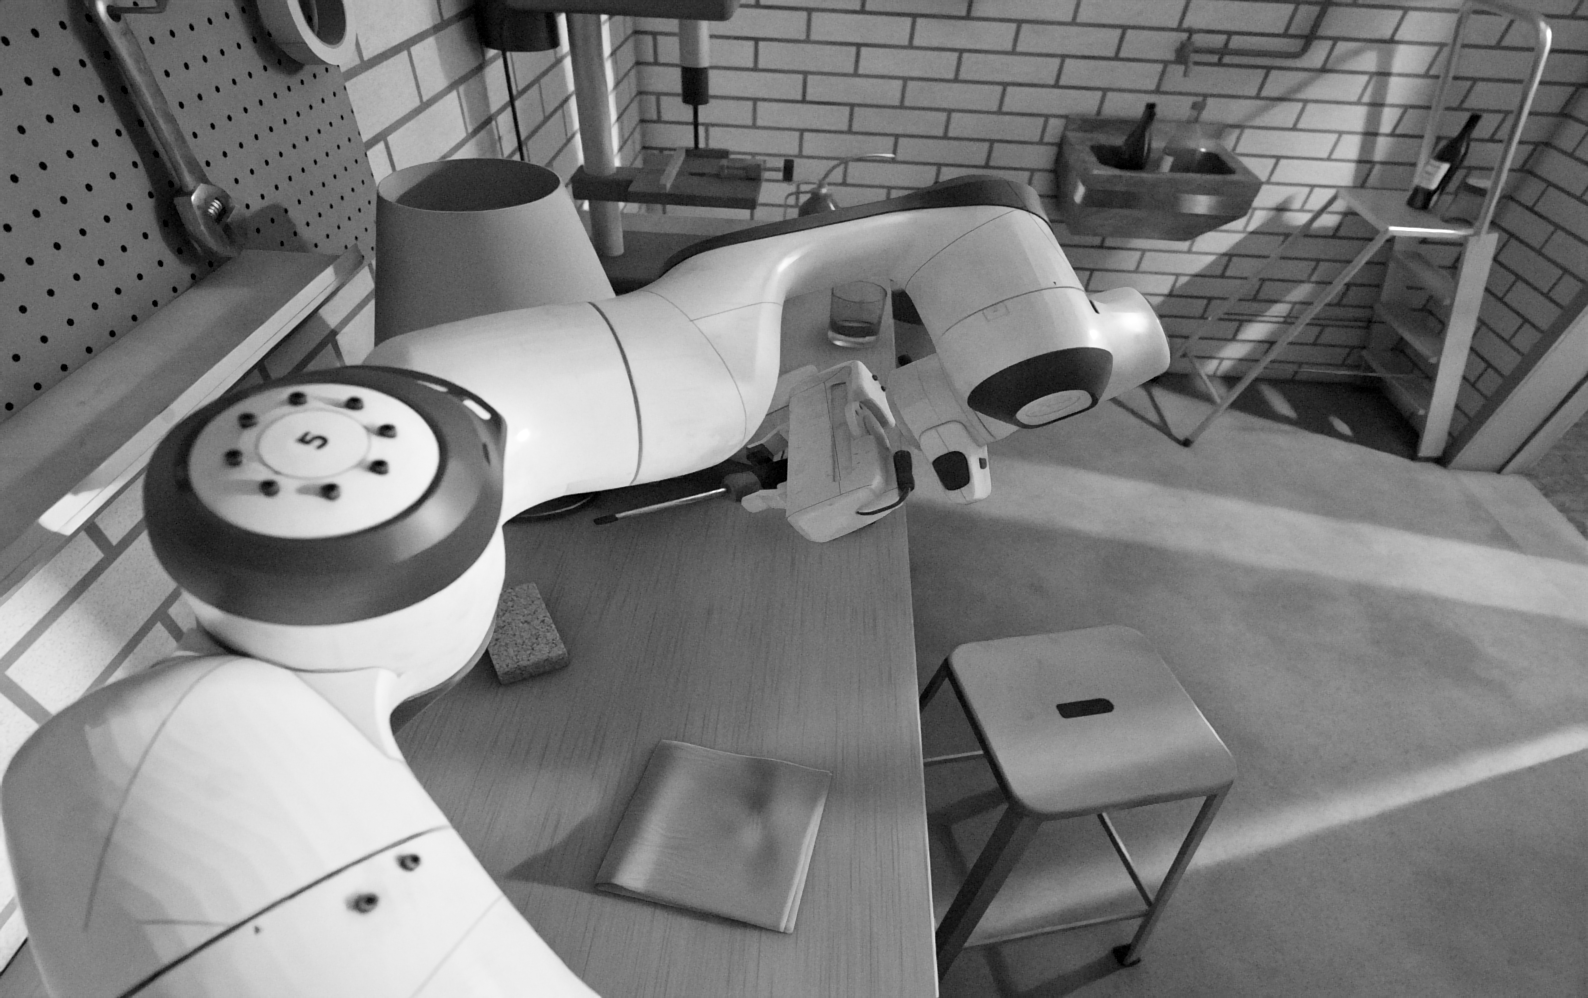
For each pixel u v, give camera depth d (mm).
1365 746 1773
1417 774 1726
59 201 566
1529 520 2389
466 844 688
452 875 277
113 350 612
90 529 646
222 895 240
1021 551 2199
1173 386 2876
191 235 666
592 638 861
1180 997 1378
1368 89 2243
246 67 735
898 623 895
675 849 687
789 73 2283
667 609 896
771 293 458
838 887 674
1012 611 2031
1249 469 2522
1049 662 1137
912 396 624
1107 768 1014
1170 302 2736
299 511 260
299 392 277
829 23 2190
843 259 509
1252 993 1388
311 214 847
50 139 555
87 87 580
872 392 702
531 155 1538
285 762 271
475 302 754
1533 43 2146
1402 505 2418
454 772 738
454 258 733
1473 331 2520
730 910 649
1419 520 2368
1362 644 1996
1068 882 1520
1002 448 2553
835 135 2398
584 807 718
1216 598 2095
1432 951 1452
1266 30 2153
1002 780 1001
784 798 721
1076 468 2490
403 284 758
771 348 442
